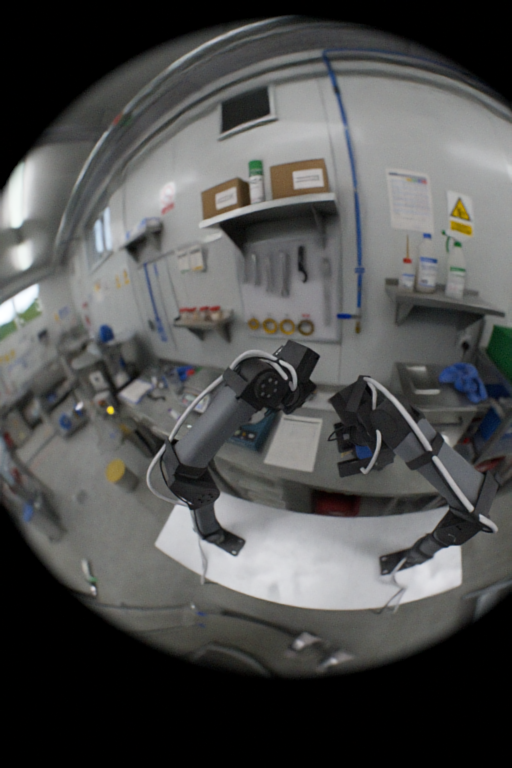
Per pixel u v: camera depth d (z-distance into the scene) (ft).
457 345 2.296
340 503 3.657
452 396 1.801
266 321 3.286
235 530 1.356
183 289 3.642
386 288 2.342
